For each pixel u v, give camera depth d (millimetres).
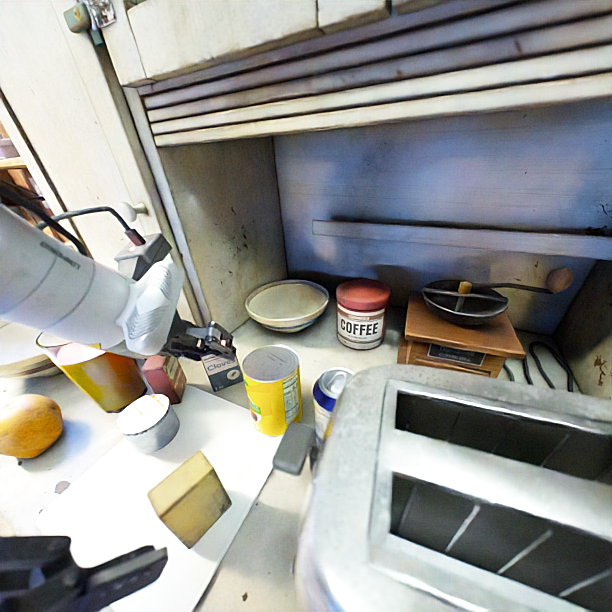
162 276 226
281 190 606
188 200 405
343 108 228
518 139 384
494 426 164
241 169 491
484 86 181
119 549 250
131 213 369
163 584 227
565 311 467
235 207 497
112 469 317
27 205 166
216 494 248
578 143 359
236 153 472
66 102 364
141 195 381
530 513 112
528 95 173
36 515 282
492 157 407
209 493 240
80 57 305
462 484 122
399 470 129
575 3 149
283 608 215
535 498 116
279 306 618
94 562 243
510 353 313
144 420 319
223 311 526
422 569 98
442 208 474
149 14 242
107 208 244
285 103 245
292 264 703
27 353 499
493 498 116
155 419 320
